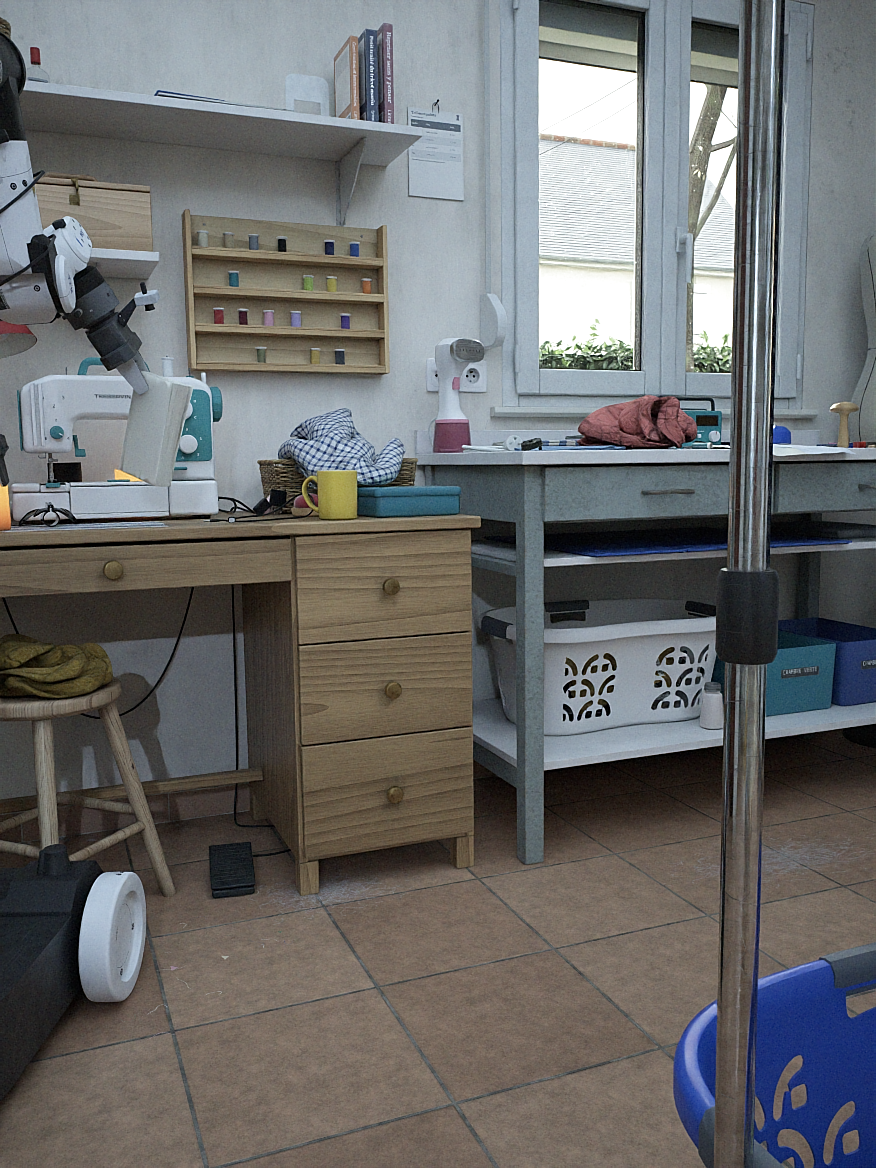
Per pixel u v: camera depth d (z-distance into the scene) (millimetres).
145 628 2377
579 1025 1543
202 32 2281
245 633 2394
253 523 1885
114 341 1668
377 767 2024
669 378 2806
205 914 1939
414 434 2569
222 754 2479
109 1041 1516
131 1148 1278
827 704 2570
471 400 2624
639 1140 1281
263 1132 1305
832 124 2957
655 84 2705
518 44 2548
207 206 2326
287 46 2354
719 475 2215
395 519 1975
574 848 2244
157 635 2389
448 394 2478
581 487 2088
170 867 2167
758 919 623
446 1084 1401
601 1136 1289
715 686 2381
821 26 2906
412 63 2469
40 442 1941
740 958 622
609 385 2752
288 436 2454
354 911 1943
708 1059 820
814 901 1962
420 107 2489
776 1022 895
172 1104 1365
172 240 2305
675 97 2717
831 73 2936
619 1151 1261
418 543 2005
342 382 2490
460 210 2557
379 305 2484
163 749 2423
